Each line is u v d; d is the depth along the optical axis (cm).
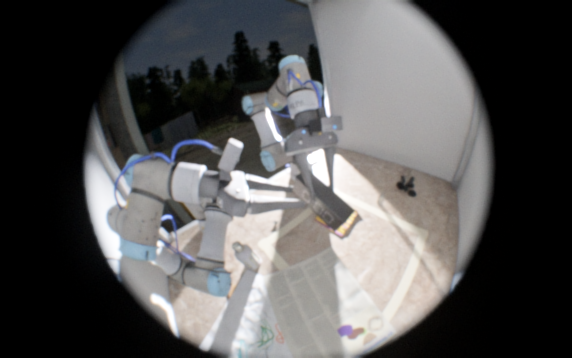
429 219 28.3
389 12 24.0
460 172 29.5
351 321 14.4
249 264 28.3
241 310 19.3
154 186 13.3
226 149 17.3
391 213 36.5
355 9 33.0
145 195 11.7
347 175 60.6
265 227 43.4
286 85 24.9
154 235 11.2
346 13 37.4
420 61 28.6
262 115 49.4
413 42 26.0
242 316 17.9
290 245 36.0
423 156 45.7
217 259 23.6
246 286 25.3
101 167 15.7
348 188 52.8
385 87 47.7
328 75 67.1
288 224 43.2
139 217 9.9
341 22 42.7
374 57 43.5
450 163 34.4
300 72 23.4
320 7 43.0
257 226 44.2
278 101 32.1
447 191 33.0
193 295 21.3
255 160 299.7
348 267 26.4
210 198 18.0
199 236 41.6
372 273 23.0
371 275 22.6
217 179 18.6
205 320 15.5
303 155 25.5
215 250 24.9
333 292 21.6
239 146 18.0
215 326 14.5
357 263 26.7
